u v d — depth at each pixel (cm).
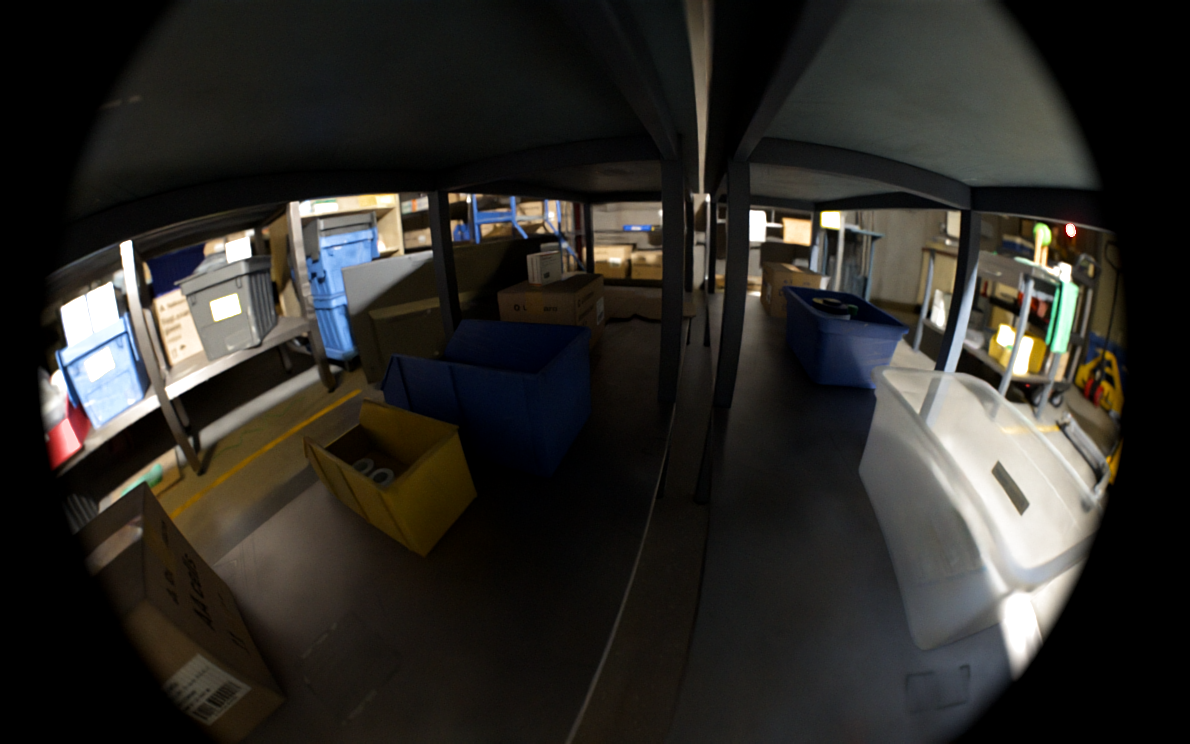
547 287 85.6
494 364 69.1
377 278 120.9
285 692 9.8
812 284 110.9
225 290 75.5
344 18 9.5
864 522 30.3
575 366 54.1
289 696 9.6
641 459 51.1
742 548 32.5
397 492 28.9
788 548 30.8
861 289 225.8
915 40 7.1
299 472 80.0
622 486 45.6
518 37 18.0
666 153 45.4
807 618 21.2
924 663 8.8
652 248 322.4
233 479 67.6
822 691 12.8
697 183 113.3
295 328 113.1
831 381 65.9
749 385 71.2
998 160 13.2
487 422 47.9
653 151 50.7
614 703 31.5
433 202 69.5
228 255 75.1
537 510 41.7
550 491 45.2
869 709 8.3
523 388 42.3
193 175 16.4
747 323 115.1
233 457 78.2
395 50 15.6
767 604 24.5
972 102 8.5
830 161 39.9
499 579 31.0
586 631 24.9
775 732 10.8
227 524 49.6
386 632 21.9
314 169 37.8
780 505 37.7
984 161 16.1
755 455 48.7
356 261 155.3
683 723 14.3
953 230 179.3
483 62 21.3
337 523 35.1
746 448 50.7
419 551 32.5
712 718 14.2
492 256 143.2
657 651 40.4
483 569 32.1
